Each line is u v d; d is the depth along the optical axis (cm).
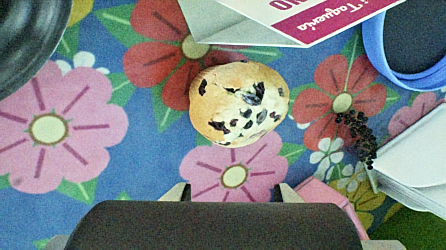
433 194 48.7
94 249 5.5
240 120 34.9
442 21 50.9
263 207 6.5
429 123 56.2
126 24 36.0
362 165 55.2
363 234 50.4
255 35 31.9
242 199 48.7
